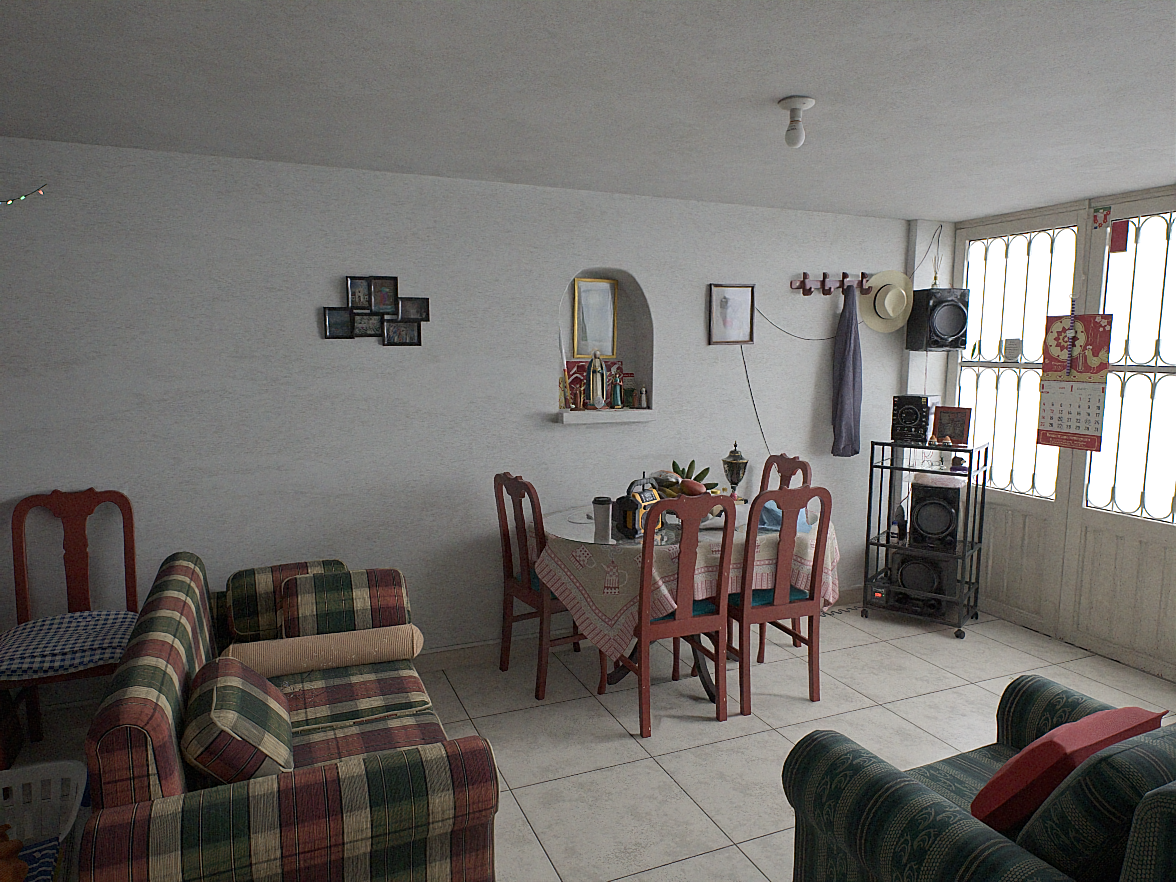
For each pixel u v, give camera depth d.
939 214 4.402
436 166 3.297
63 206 2.956
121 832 1.608
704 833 2.516
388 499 3.579
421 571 3.681
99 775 1.667
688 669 3.791
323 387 3.407
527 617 3.804
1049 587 4.223
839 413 4.389
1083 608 4.079
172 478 3.214
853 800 1.757
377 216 3.413
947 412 4.308
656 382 4.063
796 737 3.138
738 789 2.767
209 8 1.754
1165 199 3.602
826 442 4.559
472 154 3.085
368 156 3.129
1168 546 3.680
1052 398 4.150
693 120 2.600
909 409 4.318
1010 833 1.814
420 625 3.710
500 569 3.839
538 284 3.743
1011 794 1.752
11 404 2.965
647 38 1.909
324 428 3.430
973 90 2.279
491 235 3.624
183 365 3.181
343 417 3.456
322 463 3.444
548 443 3.861
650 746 3.060
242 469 3.316
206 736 1.826
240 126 2.708
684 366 4.118
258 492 3.352
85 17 1.808
